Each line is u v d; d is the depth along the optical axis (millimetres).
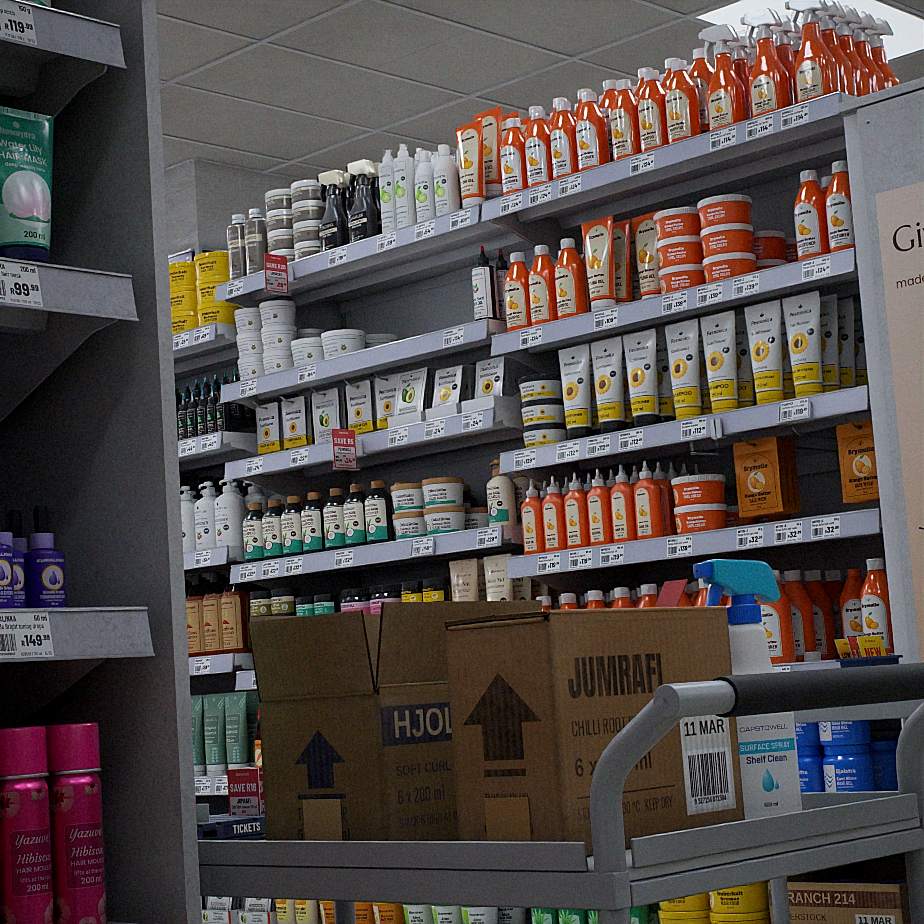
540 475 4066
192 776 1684
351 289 4698
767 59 3584
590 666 1548
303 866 1630
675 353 3714
